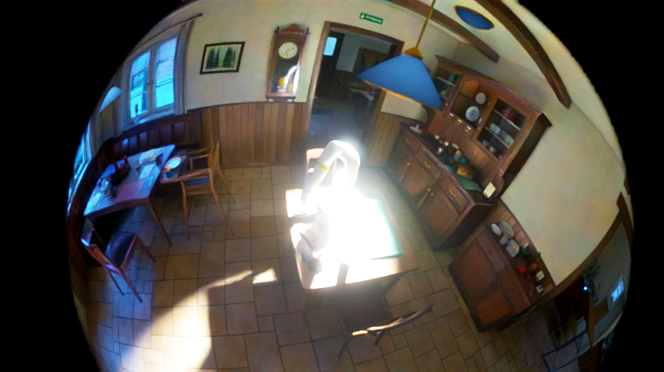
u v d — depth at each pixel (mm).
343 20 1530
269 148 2667
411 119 2926
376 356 1645
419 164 2629
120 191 1063
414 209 2837
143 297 1278
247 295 1702
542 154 1410
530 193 1651
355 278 1236
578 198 1076
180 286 1521
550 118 1169
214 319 1470
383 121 2852
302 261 1219
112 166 1174
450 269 2443
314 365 1484
